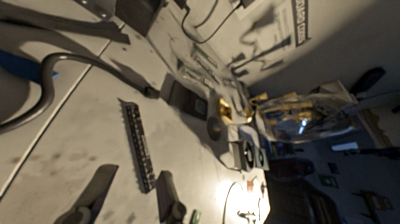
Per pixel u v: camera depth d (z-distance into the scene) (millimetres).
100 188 52
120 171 107
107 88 118
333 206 758
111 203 95
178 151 168
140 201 113
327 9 262
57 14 99
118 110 121
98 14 128
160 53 194
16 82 73
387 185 1901
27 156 69
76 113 94
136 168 119
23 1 83
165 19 233
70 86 95
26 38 81
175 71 212
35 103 78
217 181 221
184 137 185
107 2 129
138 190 114
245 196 297
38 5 90
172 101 180
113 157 106
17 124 65
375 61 389
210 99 290
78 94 98
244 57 437
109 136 108
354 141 1058
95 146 98
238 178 293
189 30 305
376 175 2041
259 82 589
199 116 229
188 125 200
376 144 729
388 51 343
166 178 85
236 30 339
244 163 238
